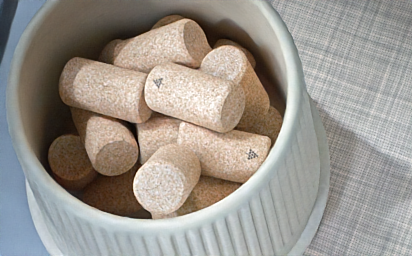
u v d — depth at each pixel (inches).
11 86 21.19
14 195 27.02
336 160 26.82
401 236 26.38
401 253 26.29
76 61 22.66
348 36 27.47
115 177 24.20
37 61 22.31
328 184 25.62
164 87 21.76
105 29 24.16
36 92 22.97
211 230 20.93
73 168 23.69
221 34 24.85
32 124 22.92
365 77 27.23
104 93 22.30
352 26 27.52
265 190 20.92
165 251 21.63
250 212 21.24
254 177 20.64
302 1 27.70
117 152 22.70
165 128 22.73
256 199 20.89
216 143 21.87
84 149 23.73
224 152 21.86
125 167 23.00
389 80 27.19
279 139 20.77
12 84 21.20
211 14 23.82
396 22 27.49
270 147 24.15
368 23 27.52
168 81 21.74
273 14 21.29
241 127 23.66
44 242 25.57
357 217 26.51
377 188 26.64
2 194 27.04
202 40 22.77
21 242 26.77
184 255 21.81
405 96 27.09
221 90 21.27
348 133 26.95
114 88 22.22
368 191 26.63
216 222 20.75
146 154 22.70
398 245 26.33
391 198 26.58
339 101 27.13
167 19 23.77
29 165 20.88
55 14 21.81
